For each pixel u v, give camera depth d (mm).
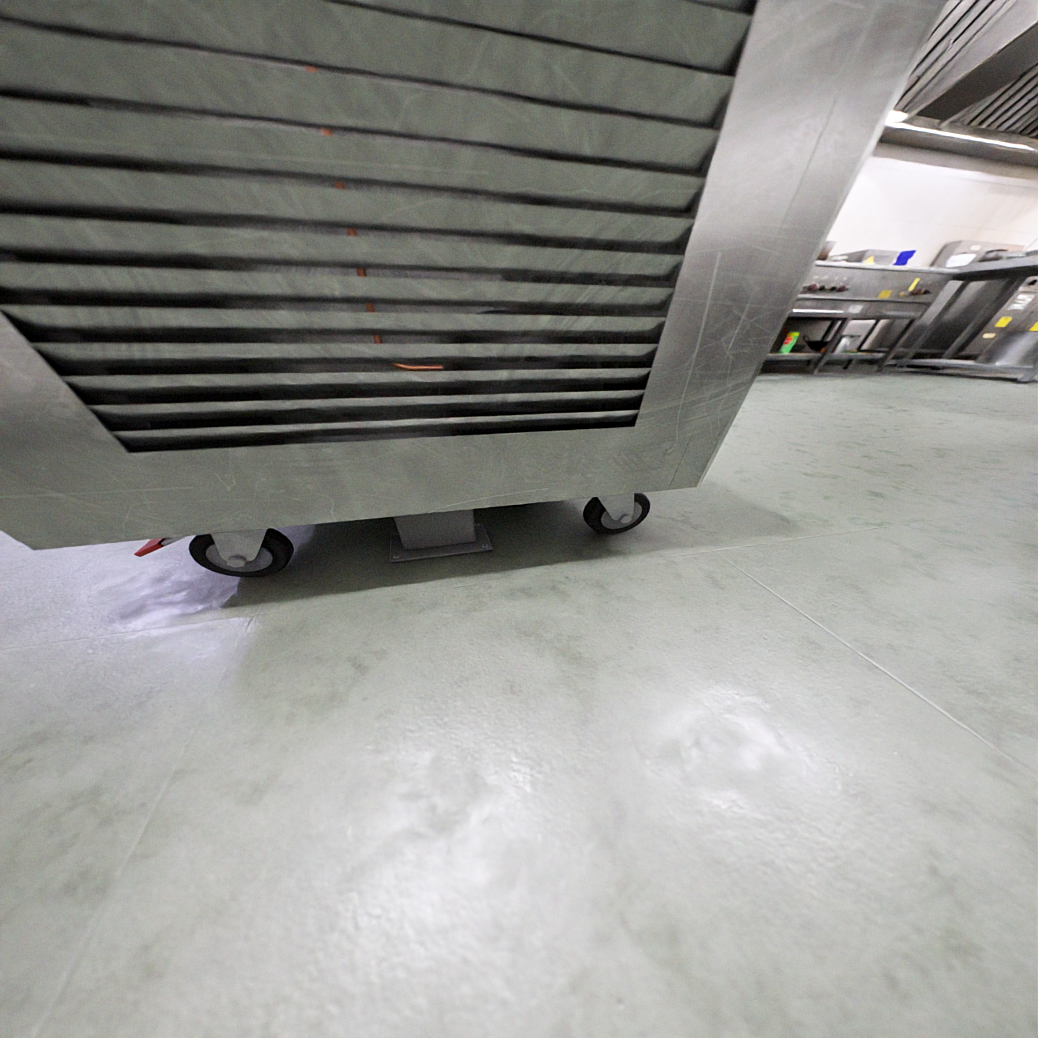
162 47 266
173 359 223
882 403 1588
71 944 176
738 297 268
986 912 188
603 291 246
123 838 213
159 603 395
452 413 369
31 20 138
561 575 446
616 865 204
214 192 176
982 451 940
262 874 199
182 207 180
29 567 453
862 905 190
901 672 322
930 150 2483
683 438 358
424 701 293
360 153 177
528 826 219
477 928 182
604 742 265
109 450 247
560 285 237
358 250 204
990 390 1994
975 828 220
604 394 304
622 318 261
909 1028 157
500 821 222
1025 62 1907
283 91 160
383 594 412
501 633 360
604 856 207
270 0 142
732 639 355
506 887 195
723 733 271
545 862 205
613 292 249
